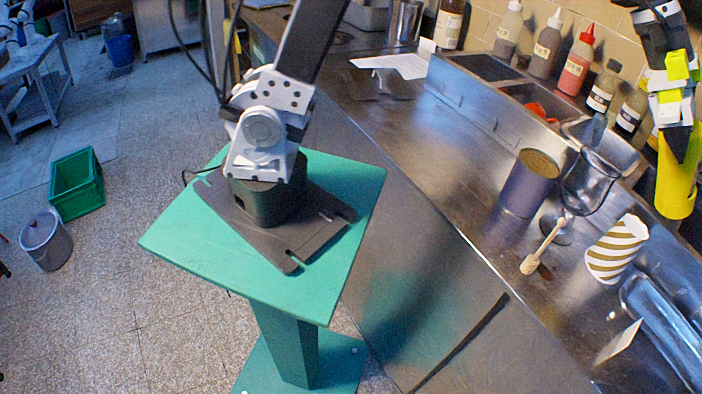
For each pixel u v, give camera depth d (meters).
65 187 1.493
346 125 0.720
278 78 0.278
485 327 0.509
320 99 0.805
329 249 0.396
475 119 0.697
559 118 0.680
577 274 0.420
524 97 0.752
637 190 0.542
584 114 0.619
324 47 0.260
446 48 1.016
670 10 0.186
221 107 0.300
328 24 0.246
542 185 0.449
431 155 0.603
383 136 0.635
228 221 0.399
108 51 2.933
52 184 1.314
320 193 0.451
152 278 1.230
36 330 0.908
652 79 0.220
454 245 0.505
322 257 0.386
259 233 0.391
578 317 0.365
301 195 0.419
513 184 0.485
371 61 0.920
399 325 0.776
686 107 0.187
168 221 0.399
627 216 0.392
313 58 0.267
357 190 0.476
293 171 0.381
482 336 0.522
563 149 0.522
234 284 0.346
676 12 0.184
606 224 0.473
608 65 0.554
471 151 0.626
